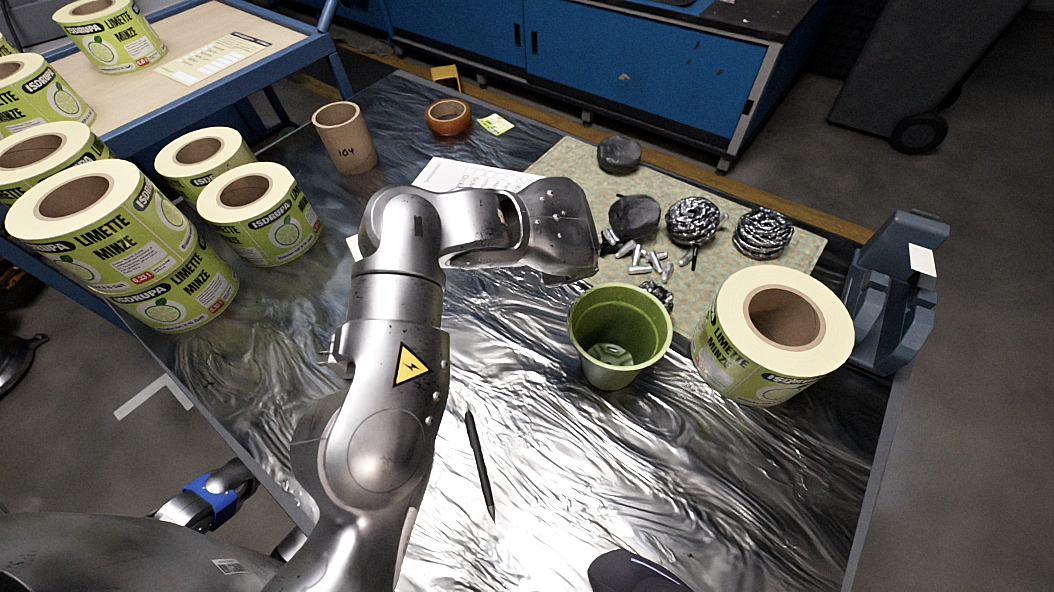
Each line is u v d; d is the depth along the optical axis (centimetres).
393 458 21.7
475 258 29.0
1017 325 148.9
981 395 135.3
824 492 46.0
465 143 87.2
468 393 55.0
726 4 164.7
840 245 65.9
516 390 54.9
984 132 211.6
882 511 118.0
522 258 33.2
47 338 167.8
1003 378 138.1
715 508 45.6
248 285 68.0
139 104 82.1
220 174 71.0
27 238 46.4
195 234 59.9
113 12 83.3
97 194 54.5
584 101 221.4
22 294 184.1
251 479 58.0
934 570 109.6
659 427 51.1
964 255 167.9
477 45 243.8
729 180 200.9
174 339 62.6
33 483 135.8
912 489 120.8
